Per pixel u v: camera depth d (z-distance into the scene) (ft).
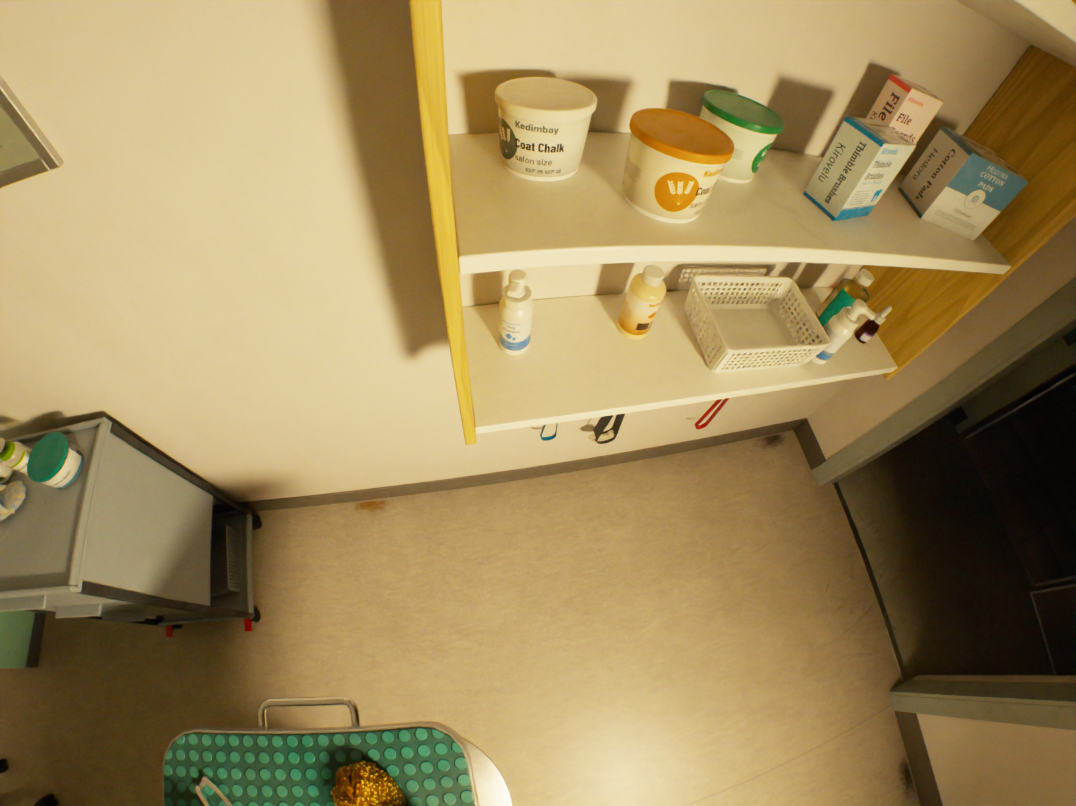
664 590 4.719
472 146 1.502
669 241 1.265
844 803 3.332
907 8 1.129
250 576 4.148
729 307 2.632
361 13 1.067
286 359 2.549
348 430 3.507
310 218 1.739
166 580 2.772
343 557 4.665
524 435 4.237
